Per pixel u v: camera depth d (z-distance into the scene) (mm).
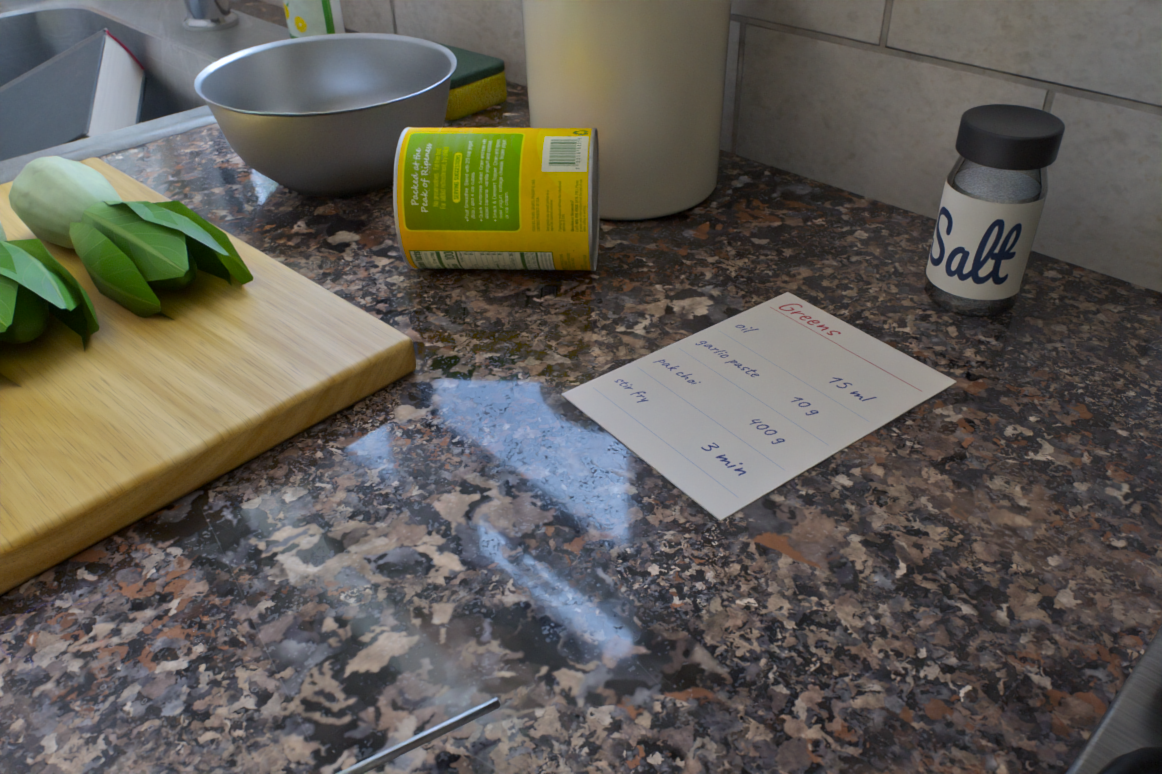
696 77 532
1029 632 317
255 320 453
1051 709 293
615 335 472
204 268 494
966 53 514
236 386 408
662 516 366
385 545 357
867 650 313
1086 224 507
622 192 560
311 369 418
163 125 722
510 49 780
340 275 528
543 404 427
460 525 365
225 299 469
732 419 414
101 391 407
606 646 316
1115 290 498
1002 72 505
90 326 447
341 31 793
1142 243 491
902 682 302
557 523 364
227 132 578
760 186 614
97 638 323
